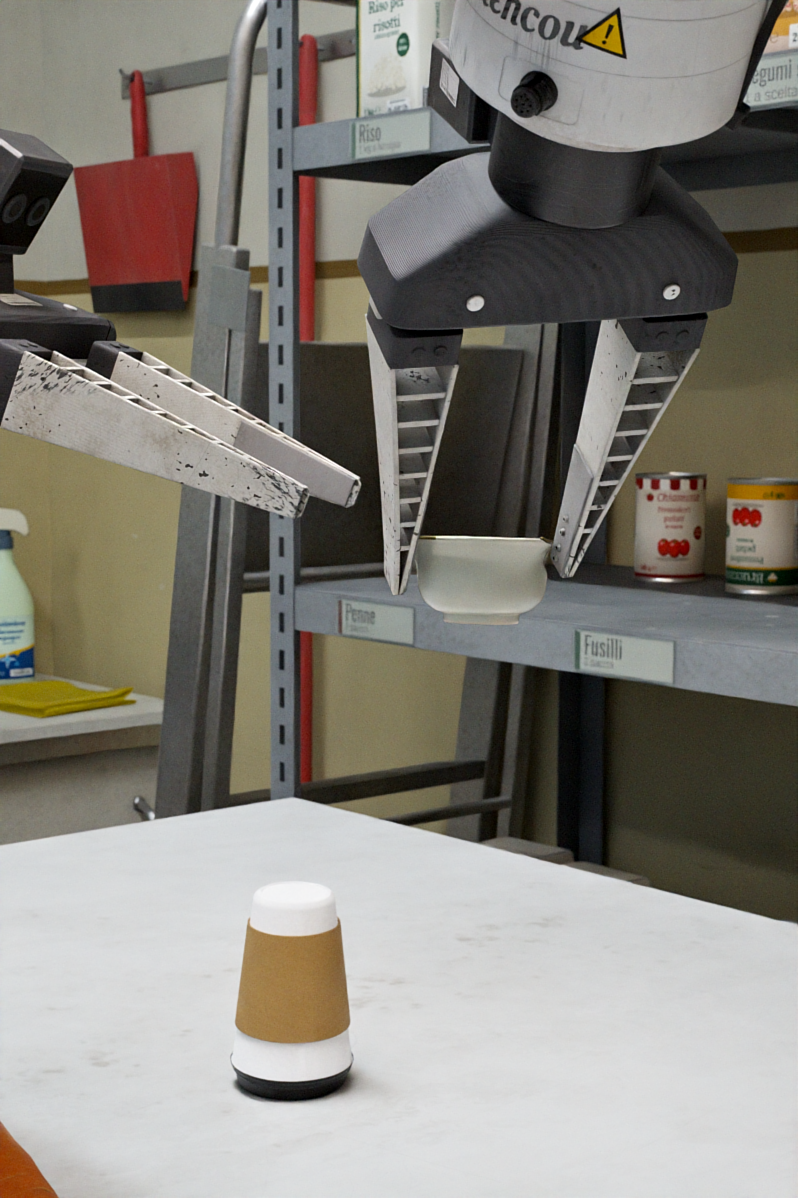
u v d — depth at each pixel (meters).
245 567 2.153
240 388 2.010
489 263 0.610
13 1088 1.085
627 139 0.564
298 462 0.776
